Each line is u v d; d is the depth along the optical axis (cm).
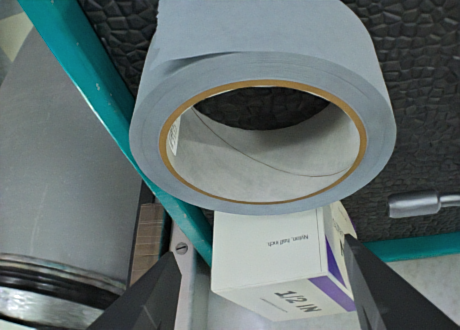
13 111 76.9
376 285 8.4
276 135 22.4
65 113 76.5
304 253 23.1
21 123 74.4
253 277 23.9
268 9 13.7
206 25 13.2
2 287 61.2
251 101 20.8
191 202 20.5
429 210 24.4
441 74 18.6
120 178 76.6
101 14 16.4
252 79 13.4
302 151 21.1
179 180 18.8
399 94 20.0
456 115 21.0
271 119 22.0
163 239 36.5
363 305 9.1
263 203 20.4
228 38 12.8
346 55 13.3
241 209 21.0
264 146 22.1
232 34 12.9
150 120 15.3
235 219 26.7
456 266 34.1
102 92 18.2
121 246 73.2
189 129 20.3
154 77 14.3
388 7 15.7
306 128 21.6
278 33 12.9
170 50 12.9
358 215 31.1
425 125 21.9
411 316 7.3
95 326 8.7
